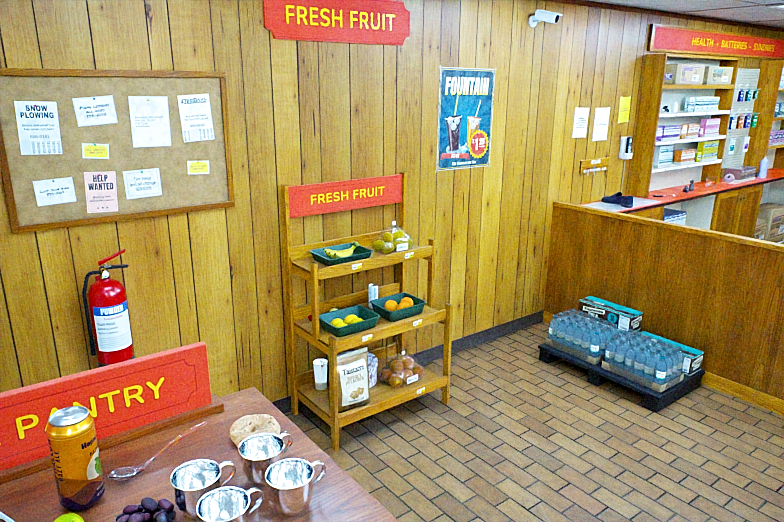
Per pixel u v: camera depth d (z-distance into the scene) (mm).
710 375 3647
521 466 2894
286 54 2840
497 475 2827
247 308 3040
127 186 2533
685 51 4918
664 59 4527
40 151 2308
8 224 2314
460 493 2702
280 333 3198
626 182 4905
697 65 4851
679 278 3703
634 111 4729
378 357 3635
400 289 3604
